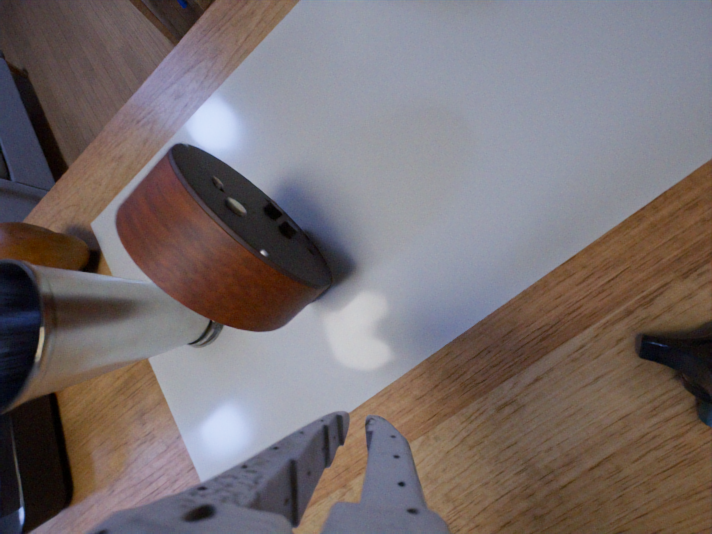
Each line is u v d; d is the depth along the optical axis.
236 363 0.211
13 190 1.091
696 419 0.132
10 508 0.221
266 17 0.245
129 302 0.148
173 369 0.229
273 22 0.242
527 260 0.160
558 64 0.168
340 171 0.204
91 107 1.475
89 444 0.249
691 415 0.132
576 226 0.155
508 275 0.162
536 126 0.167
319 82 0.219
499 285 0.163
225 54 0.255
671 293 0.140
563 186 0.159
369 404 0.178
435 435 0.165
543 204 0.161
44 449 0.243
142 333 0.152
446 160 0.181
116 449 0.238
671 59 0.151
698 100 0.145
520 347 0.157
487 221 0.169
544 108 0.167
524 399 0.153
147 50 1.389
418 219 0.182
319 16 0.227
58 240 0.241
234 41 0.254
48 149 1.551
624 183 0.151
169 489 0.217
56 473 0.242
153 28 1.396
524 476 0.149
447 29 0.192
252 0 0.253
